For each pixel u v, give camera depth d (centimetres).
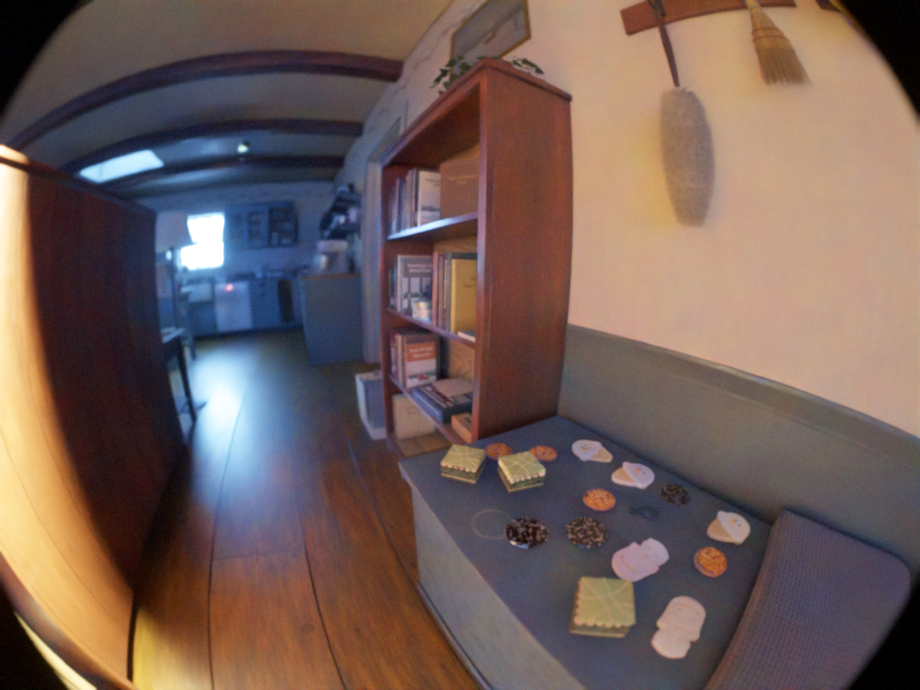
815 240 27.3
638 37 43.6
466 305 93.0
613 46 50.7
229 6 65.9
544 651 24.5
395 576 88.8
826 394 28.1
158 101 120.2
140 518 65.1
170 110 142.4
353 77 187.5
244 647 48.6
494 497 53.2
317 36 124.8
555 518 47.2
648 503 47.8
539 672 27.9
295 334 449.3
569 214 77.3
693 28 30.5
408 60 165.3
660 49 40.6
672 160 43.4
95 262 55.0
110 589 30.0
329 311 299.6
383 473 147.1
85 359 50.9
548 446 68.6
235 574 74.0
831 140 16.9
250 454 147.7
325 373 285.5
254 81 156.5
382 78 178.7
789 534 25.1
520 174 67.1
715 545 34.0
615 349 71.9
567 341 86.1
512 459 58.7
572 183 75.6
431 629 69.4
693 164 39.5
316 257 291.6
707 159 38.5
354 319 314.5
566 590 32.9
